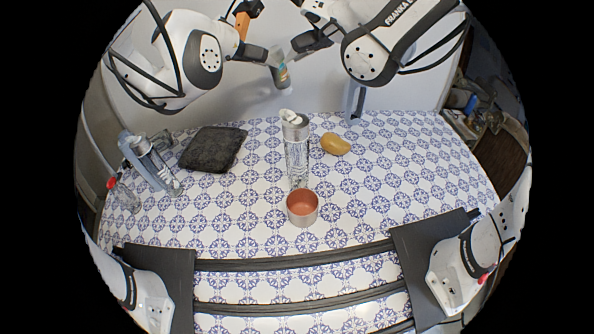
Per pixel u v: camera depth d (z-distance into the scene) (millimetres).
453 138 706
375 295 324
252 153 648
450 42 537
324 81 694
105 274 125
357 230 458
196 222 472
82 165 882
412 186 542
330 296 354
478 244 216
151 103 273
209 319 303
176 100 270
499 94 2588
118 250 351
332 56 616
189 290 318
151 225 453
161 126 724
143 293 222
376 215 484
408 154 636
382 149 653
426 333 688
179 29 197
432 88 741
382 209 495
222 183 563
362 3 220
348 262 405
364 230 457
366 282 369
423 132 725
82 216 1072
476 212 429
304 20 504
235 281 374
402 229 415
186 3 367
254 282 375
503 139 725
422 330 239
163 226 456
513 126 580
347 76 685
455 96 1410
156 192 536
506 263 473
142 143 358
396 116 800
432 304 279
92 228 1063
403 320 291
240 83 654
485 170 944
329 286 369
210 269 363
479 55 3044
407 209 490
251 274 388
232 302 340
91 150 816
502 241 155
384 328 282
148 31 386
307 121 371
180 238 437
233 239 445
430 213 475
